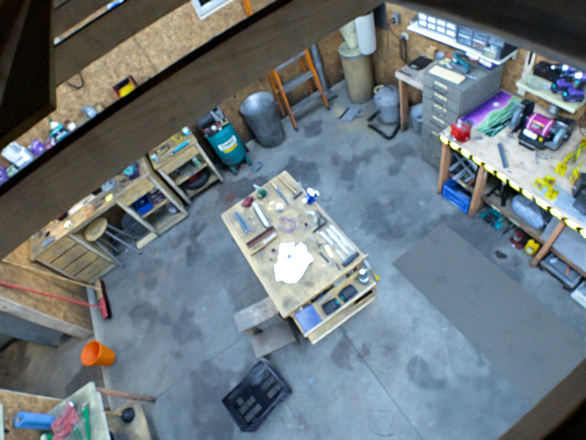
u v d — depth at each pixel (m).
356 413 2.542
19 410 2.260
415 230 3.242
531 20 0.292
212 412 2.874
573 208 2.035
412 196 3.460
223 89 0.546
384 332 2.817
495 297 2.680
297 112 4.798
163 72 0.502
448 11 0.337
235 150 4.177
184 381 3.111
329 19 0.559
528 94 2.589
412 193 3.480
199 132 4.252
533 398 2.216
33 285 3.289
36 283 3.351
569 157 2.146
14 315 3.163
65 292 3.724
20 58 0.844
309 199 2.769
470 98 2.632
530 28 0.278
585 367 0.201
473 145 2.547
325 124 4.474
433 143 3.288
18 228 0.507
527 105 2.281
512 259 2.800
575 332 2.345
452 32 2.672
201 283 3.676
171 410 2.989
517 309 2.574
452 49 3.003
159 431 2.911
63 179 0.499
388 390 2.563
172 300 3.670
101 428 2.218
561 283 2.565
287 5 0.507
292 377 2.843
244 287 3.483
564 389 0.196
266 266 2.598
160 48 3.361
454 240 3.061
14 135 0.553
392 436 2.380
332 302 2.428
